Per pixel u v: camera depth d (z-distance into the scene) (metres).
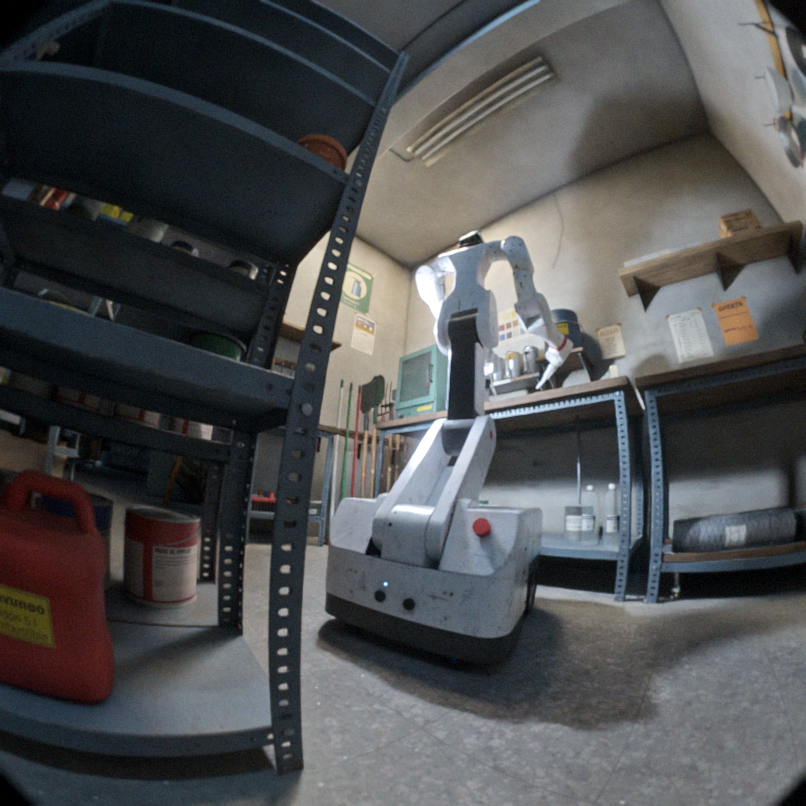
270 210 0.505
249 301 0.690
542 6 0.593
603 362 1.637
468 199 2.389
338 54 0.550
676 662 0.381
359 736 0.306
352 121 0.580
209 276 0.537
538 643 0.641
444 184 2.259
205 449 0.499
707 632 0.447
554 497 1.690
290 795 0.162
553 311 1.709
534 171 1.979
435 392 2.061
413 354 2.311
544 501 1.731
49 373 0.303
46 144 0.180
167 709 0.182
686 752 0.133
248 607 0.742
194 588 0.520
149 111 0.239
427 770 0.237
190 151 0.342
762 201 0.803
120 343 0.209
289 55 0.365
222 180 0.418
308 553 1.616
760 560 0.509
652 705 0.277
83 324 0.183
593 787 0.149
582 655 0.538
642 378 0.986
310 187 0.458
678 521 0.840
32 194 0.244
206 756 0.183
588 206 1.849
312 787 0.185
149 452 4.935
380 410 2.828
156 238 0.504
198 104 0.251
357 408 2.434
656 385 0.956
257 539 1.750
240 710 0.232
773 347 0.851
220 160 0.375
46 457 0.881
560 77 1.142
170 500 2.587
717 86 0.527
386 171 2.165
